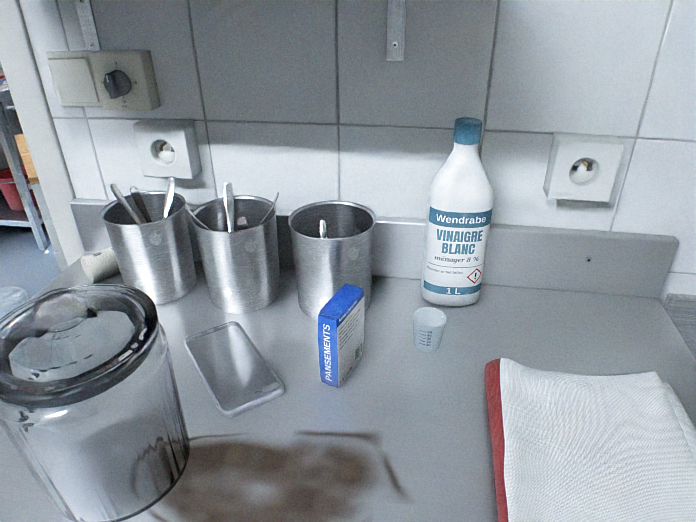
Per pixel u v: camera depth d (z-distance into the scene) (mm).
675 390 579
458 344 659
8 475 489
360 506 462
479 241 673
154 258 701
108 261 787
